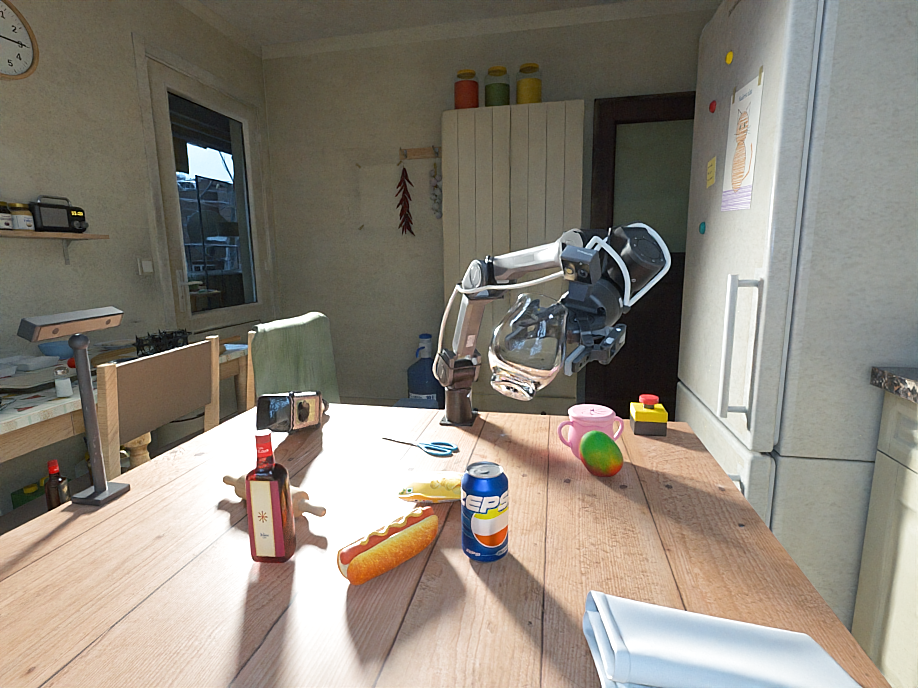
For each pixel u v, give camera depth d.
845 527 1.100
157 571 0.624
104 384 1.060
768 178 1.044
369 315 3.524
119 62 2.274
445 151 2.772
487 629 0.518
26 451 1.243
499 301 2.854
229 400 3.125
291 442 1.054
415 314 3.450
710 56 1.464
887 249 0.992
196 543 0.684
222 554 0.657
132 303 2.369
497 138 2.701
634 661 0.385
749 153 1.148
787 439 1.094
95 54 2.156
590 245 0.617
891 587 1.004
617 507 0.762
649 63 2.881
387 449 1.007
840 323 1.033
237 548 0.670
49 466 1.192
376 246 3.424
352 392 3.658
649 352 3.001
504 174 2.726
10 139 1.828
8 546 0.684
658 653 0.396
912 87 0.939
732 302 1.101
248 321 3.293
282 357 1.632
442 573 0.610
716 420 1.362
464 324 1.061
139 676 0.466
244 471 0.914
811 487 1.101
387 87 3.221
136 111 2.371
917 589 0.926
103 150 2.203
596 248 0.672
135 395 1.152
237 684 0.456
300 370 1.733
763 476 1.118
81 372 0.780
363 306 3.522
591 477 0.866
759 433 1.104
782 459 1.104
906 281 0.995
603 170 2.875
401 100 3.217
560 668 0.468
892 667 0.989
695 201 1.592
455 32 3.075
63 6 2.013
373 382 3.608
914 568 0.935
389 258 3.419
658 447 0.995
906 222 0.978
